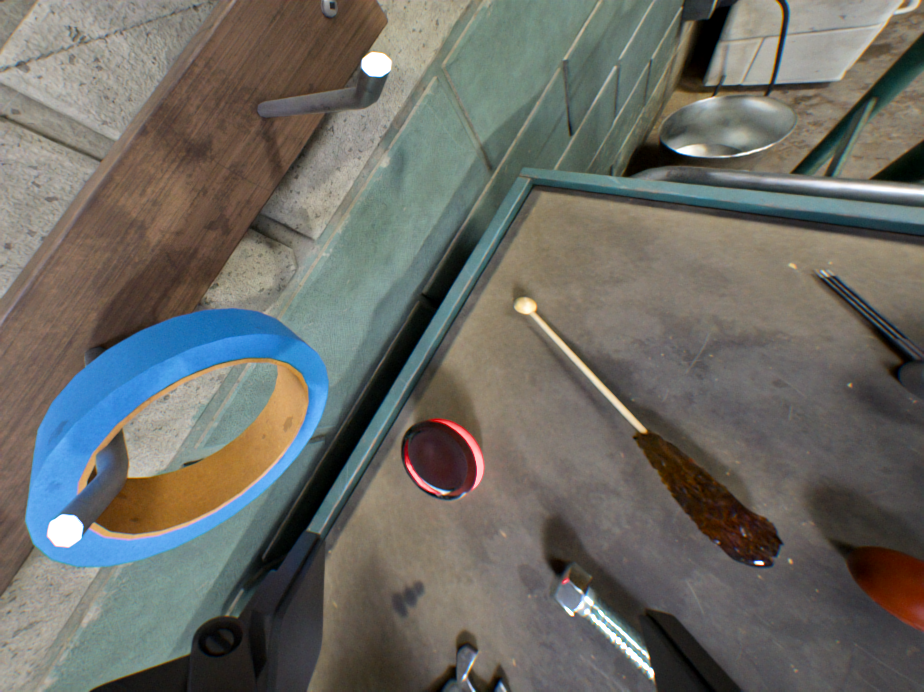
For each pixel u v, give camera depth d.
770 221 0.204
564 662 0.176
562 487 0.205
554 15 0.359
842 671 0.136
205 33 0.127
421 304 0.402
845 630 0.139
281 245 0.223
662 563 0.172
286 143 0.165
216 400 0.239
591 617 0.167
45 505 0.090
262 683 0.070
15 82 0.116
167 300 0.153
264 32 0.139
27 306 0.119
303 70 0.157
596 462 0.201
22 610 0.191
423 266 0.366
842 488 0.153
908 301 0.165
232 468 0.144
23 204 0.129
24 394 0.128
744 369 0.185
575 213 0.269
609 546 0.184
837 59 0.823
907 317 0.163
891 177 0.290
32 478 0.089
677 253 0.222
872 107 0.433
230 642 0.071
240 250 0.202
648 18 0.605
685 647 0.072
